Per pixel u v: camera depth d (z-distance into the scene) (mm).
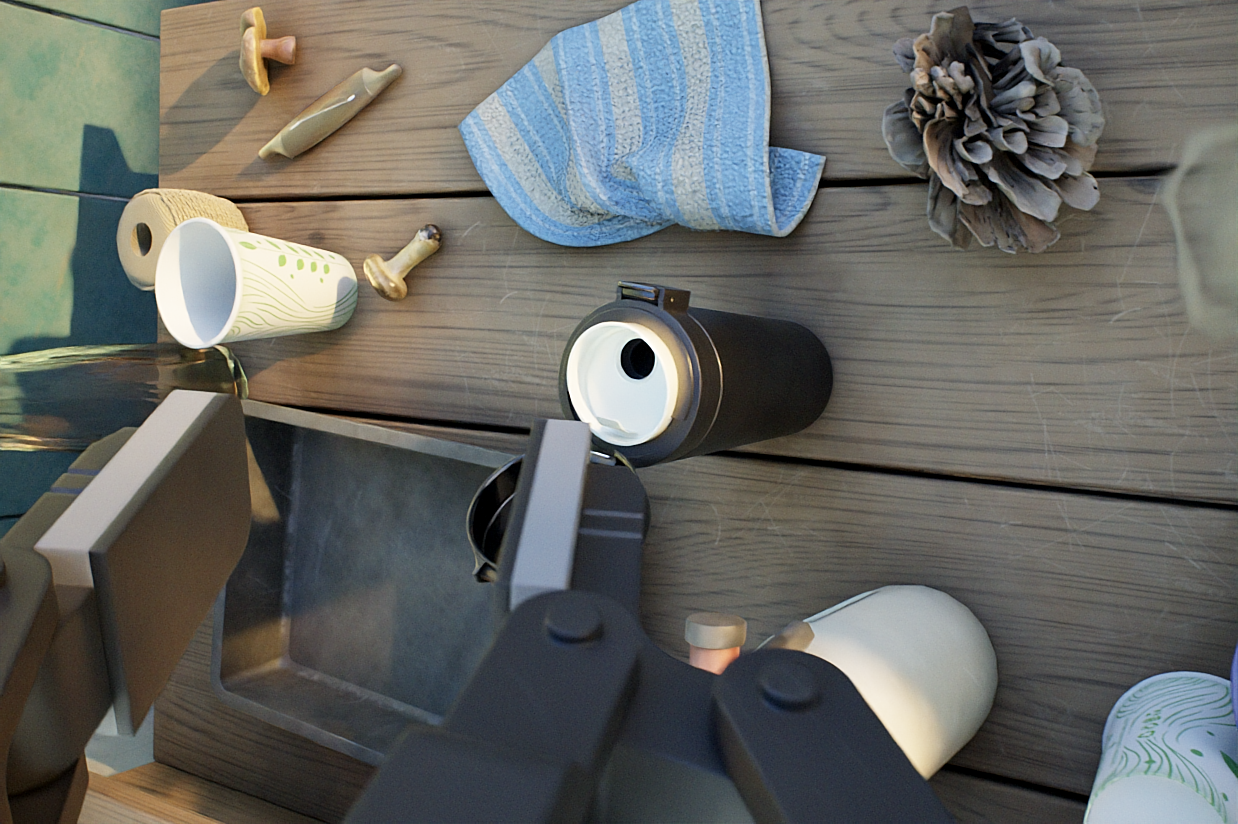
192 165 891
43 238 1027
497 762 80
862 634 495
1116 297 548
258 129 851
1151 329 541
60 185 1028
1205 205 527
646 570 692
